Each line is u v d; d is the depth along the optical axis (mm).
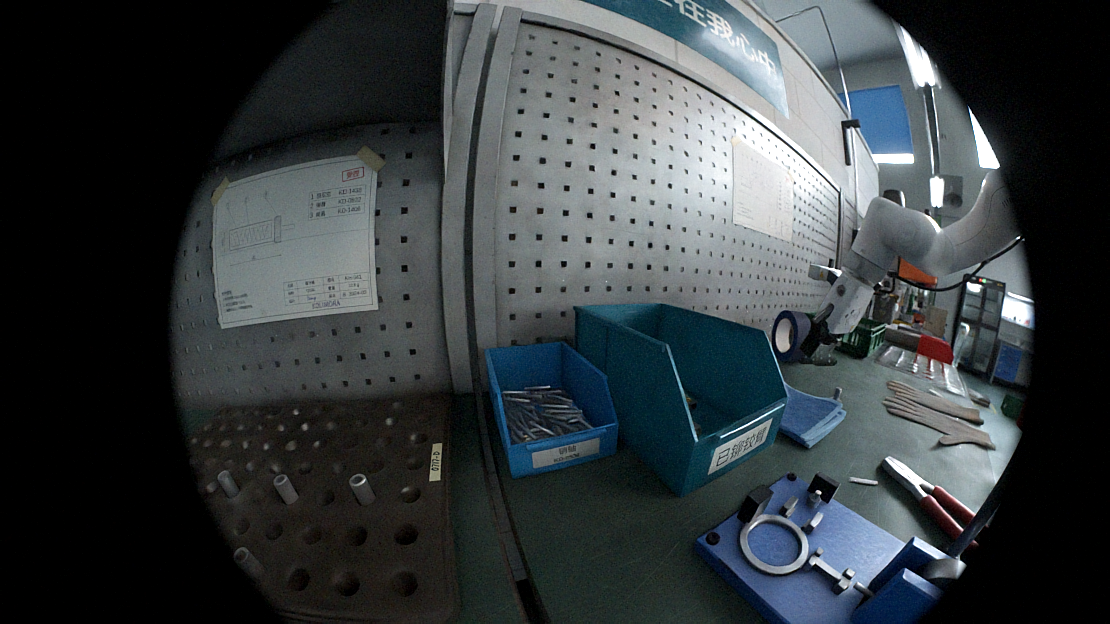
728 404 329
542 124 318
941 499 109
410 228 285
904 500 138
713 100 426
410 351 351
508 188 327
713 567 134
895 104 2469
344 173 219
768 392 274
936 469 154
